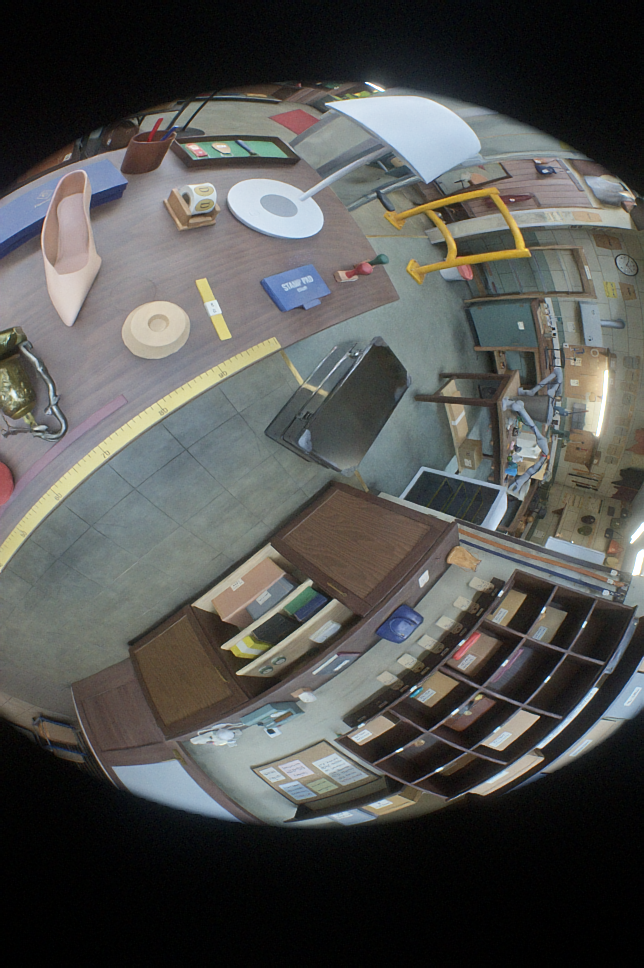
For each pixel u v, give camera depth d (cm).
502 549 118.0
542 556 101.0
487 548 123.5
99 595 98.0
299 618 105.9
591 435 257.2
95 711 50.4
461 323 244.0
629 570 150.2
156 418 30.2
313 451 119.6
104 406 25.7
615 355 156.7
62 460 23.5
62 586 83.7
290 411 136.3
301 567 123.8
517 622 79.7
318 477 171.6
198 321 29.7
